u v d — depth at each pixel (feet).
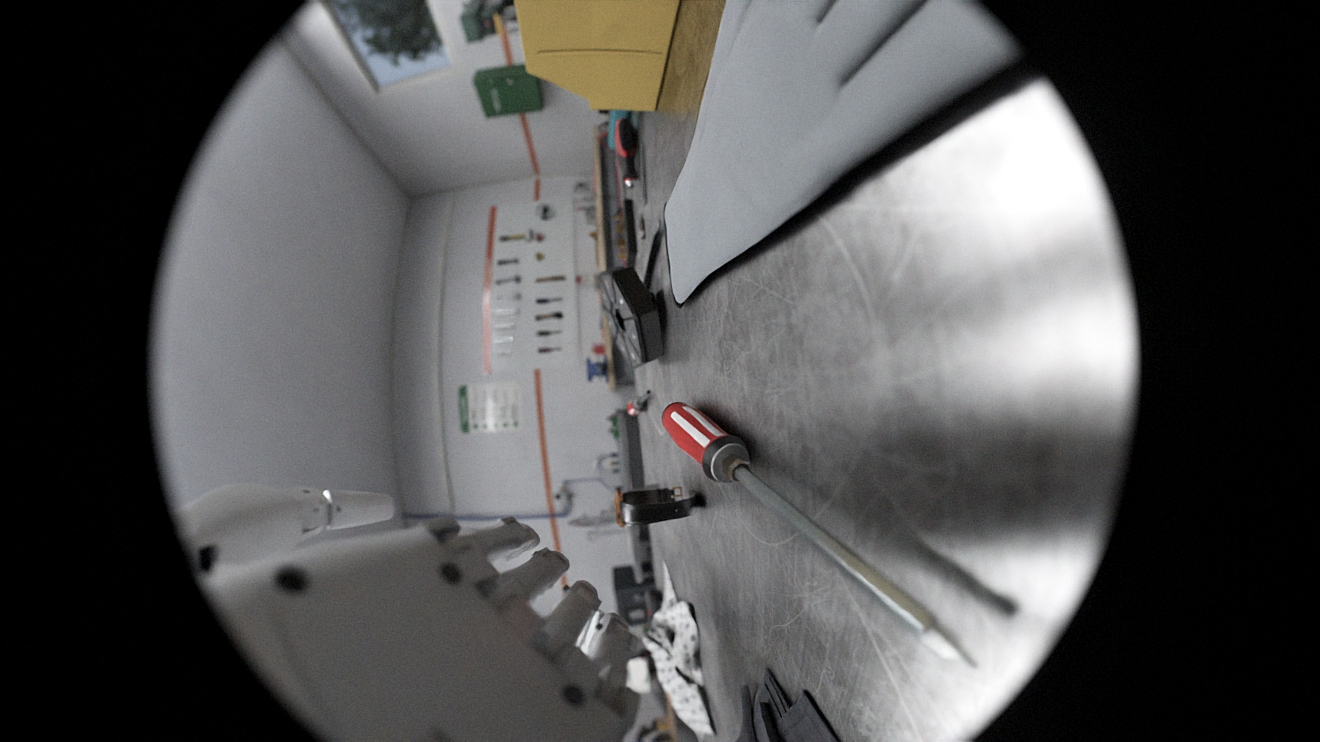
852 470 0.234
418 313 7.545
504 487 7.375
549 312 8.041
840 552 0.194
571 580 7.279
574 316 8.124
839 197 0.215
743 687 0.388
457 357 7.596
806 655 0.260
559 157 7.857
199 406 1.614
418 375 7.358
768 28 0.181
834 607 0.232
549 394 7.855
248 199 2.189
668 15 0.451
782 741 0.220
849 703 0.166
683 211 0.563
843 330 0.241
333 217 4.539
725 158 0.344
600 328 7.804
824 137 0.178
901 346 0.179
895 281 0.176
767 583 0.383
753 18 0.196
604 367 5.889
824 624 0.242
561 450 7.723
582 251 8.445
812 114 0.182
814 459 0.293
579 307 8.240
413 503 6.877
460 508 7.100
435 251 7.815
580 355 8.091
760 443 0.417
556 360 7.920
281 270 3.288
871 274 0.199
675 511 0.668
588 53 0.545
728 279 0.480
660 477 1.348
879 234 0.182
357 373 5.750
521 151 7.281
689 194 0.505
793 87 0.186
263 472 2.685
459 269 7.871
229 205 1.833
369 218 5.892
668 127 0.688
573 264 8.293
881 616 0.169
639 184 1.234
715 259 0.451
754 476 0.359
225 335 2.146
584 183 8.534
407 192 7.507
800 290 0.299
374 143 5.142
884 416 0.198
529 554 7.220
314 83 2.654
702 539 0.729
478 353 7.699
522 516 7.207
